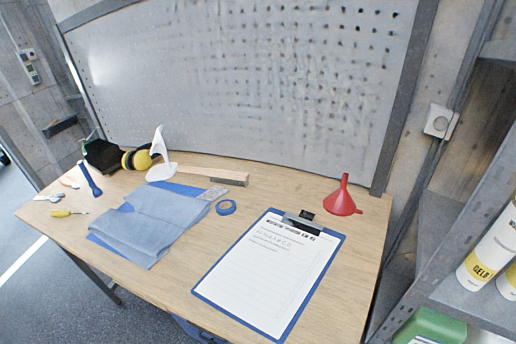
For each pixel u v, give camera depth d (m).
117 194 0.712
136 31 0.490
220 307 0.460
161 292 0.480
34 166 1.481
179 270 0.515
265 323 0.441
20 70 0.987
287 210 0.638
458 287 0.415
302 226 0.587
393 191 0.710
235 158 0.826
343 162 0.660
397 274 0.936
